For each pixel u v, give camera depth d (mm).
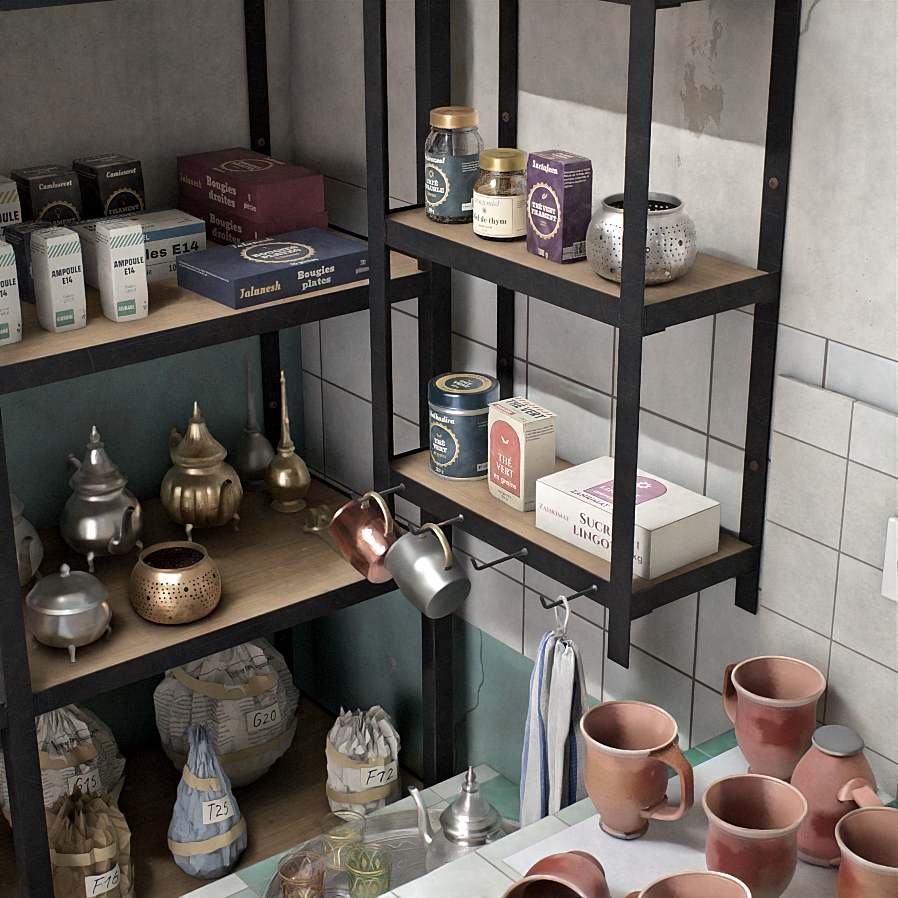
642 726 1678
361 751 2268
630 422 1641
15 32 2063
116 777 2273
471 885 1604
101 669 1932
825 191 1633
